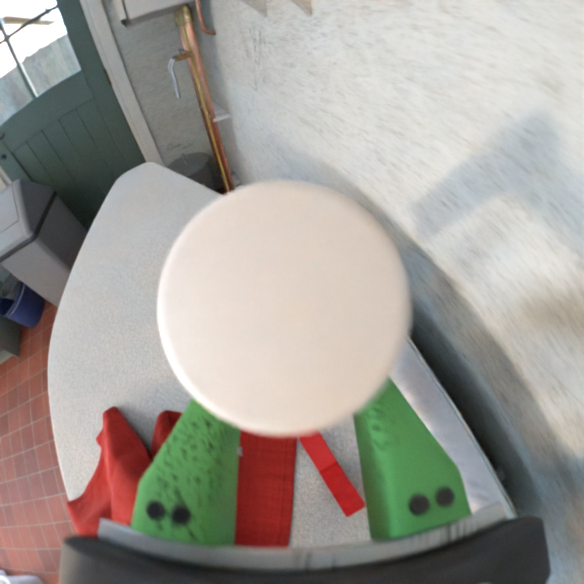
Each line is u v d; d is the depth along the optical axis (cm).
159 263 30.5
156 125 119.0
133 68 86.5
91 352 24.8
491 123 16.5
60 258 98.6
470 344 32.6
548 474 20.7
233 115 90.1
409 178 30.6
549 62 8.3
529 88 11.2
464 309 31.5
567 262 15.2
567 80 8.0
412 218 34.0
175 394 22.4
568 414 17.7
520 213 18.3
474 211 23.6
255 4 31.3
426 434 5.2
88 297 28.8
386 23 18.4
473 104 16.9
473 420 36.9
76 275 31.0
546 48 7.7
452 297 33.0
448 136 21.8
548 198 14.9
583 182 11.1
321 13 24.4
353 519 16.2
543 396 21.3
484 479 27.0
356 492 16.1
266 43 41.0
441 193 26.9
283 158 66.9
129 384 22.9
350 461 18.8
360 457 6.6
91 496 16.1
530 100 11.8
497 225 21.5
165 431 19.0
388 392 6.5
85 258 32.5
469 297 29.7
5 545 46.3
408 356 38.0
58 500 73.9
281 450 19.6
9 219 72.1
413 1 13.9
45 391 104.9
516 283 21.8
